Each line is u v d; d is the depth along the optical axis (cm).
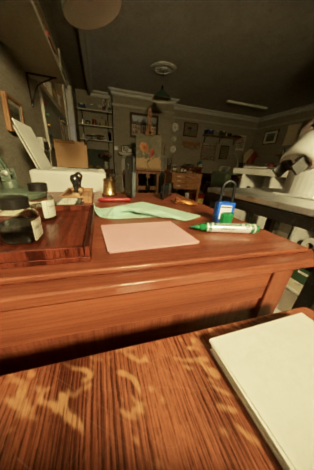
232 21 186.7
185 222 36.8
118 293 18.5
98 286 17.7
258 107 423.5
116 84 354.7
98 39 226.9
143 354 18.6
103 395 15.2
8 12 63.6
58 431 13.0
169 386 16.1
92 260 20.6
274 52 231.1
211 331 21.7
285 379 15.9
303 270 135.4
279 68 265.9
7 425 13.2
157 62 268.8
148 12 182.0
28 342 21.5
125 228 30.0
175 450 12.5
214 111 477.6
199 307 27.8
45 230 26.6
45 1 170.0
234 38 210.8
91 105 391.7
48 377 16.2
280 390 15.0
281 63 253.5
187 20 189.0
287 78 292.7
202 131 499.2
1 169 45.8
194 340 20.5
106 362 17.7
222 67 272.5
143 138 316.5
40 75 109.9
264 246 27.4
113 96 383.9
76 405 14.5
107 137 442.2
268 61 250.7
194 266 22.2
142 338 27.9
